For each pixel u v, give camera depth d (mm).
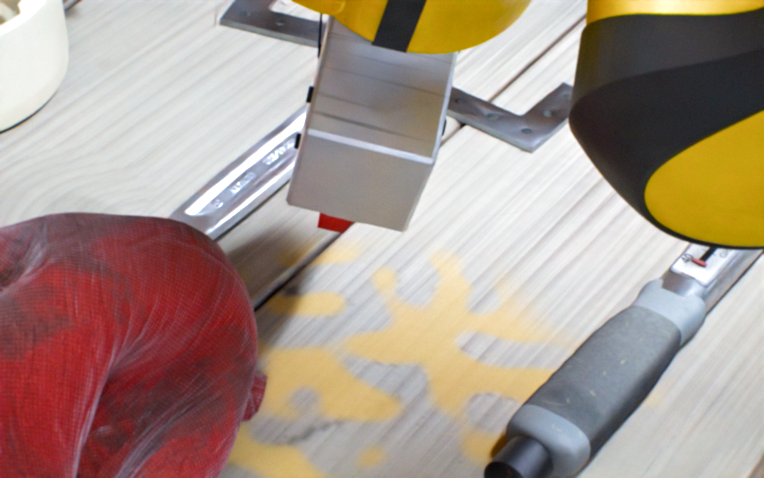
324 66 676
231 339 767
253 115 978
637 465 801
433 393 827
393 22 635
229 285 765
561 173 957
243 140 961
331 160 683
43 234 747
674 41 516
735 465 805
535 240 914
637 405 830
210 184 910
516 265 898
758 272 906
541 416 787
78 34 1025
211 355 765
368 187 698
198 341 762
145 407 763
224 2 1060
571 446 779
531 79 1021
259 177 921
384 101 675
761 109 505
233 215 895
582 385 803
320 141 671
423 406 820
